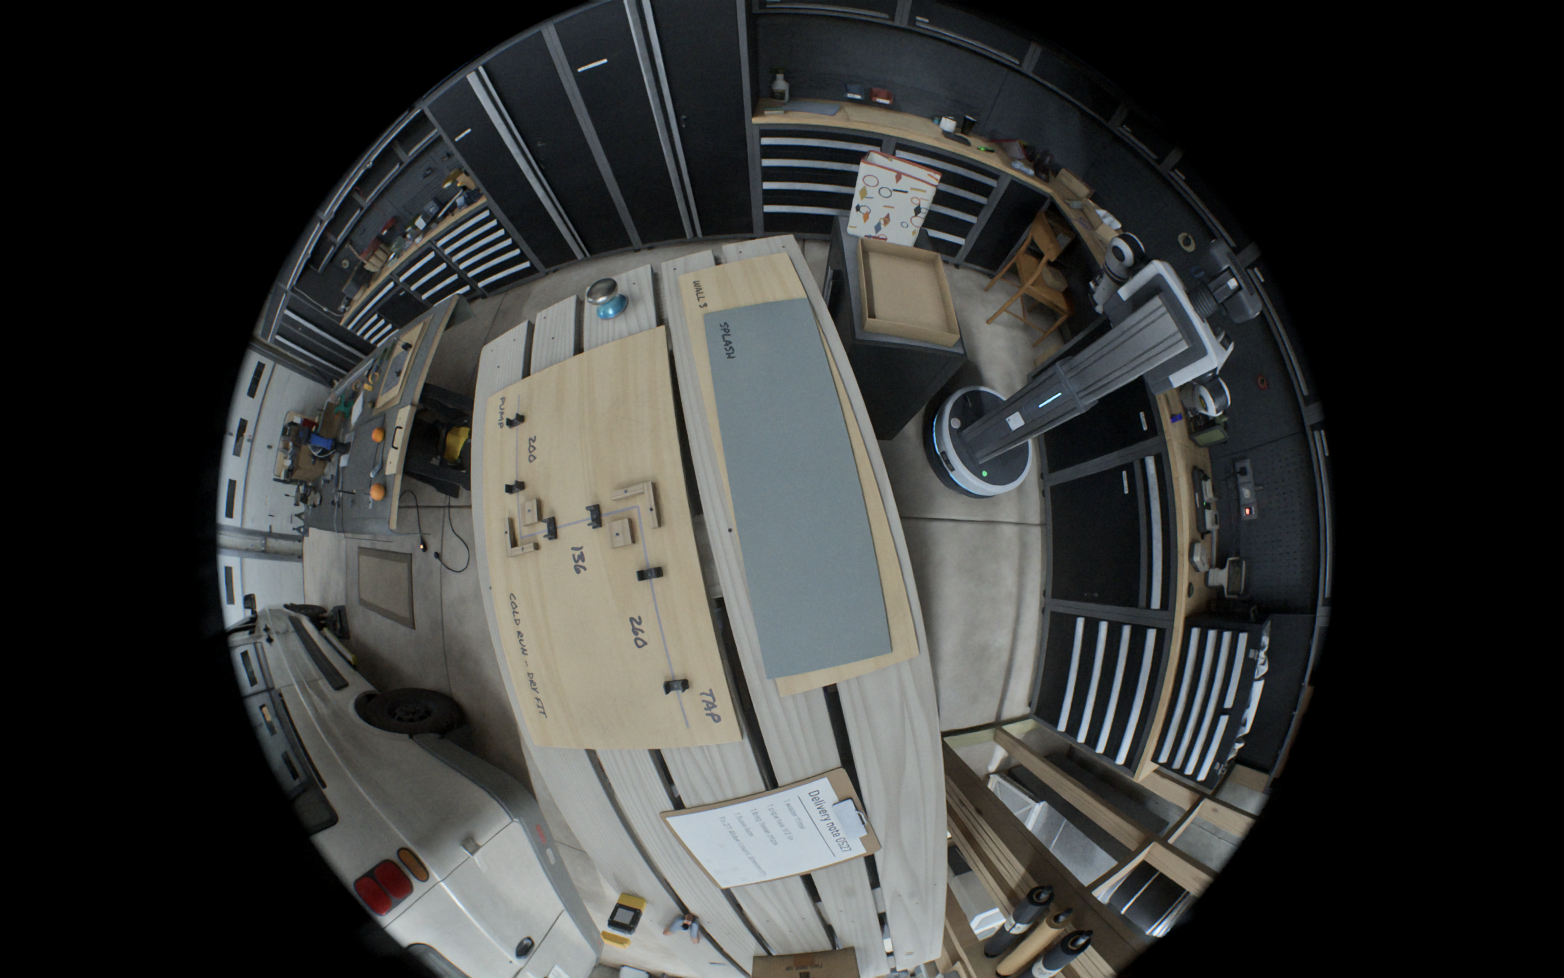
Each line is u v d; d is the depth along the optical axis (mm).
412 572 1562
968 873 885
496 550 444
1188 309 233
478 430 475
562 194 1051
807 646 429
